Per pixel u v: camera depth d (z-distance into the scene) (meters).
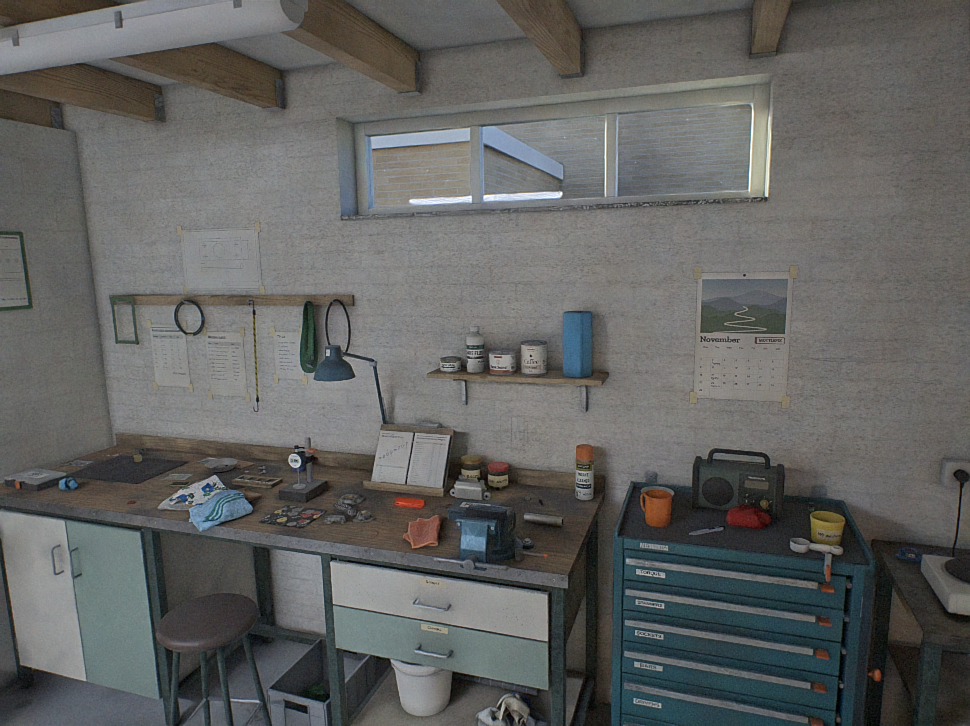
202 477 2.763
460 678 2.572
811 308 2.172
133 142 2.960
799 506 2.201
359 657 2.742
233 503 2.342
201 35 1.527
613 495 2.503
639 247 2.319
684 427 2.373
